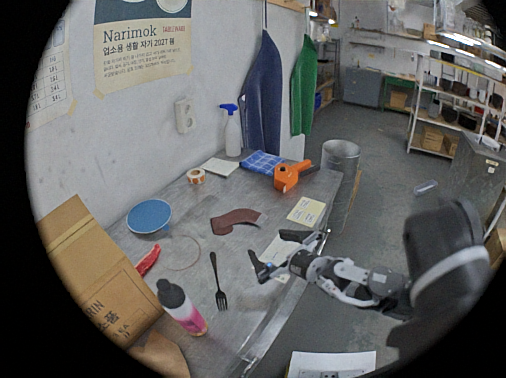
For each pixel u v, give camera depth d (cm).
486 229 127.2
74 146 45.8
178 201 77.0
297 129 196.5
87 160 50.9
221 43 95.3
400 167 263.0
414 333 12.2
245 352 41.0
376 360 72.1
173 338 32.3
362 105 500.4
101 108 52.8
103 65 49.3
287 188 84.0
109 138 57.7
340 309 110.8
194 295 44.5
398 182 233.7
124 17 49.6
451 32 186.1
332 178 92.4
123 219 64.7
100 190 56.5
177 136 86.0
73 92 42.1
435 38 351.6
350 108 487.6
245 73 118.1
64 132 41.8
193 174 90.8
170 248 57.3
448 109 264.0
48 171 37.4
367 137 345.8
